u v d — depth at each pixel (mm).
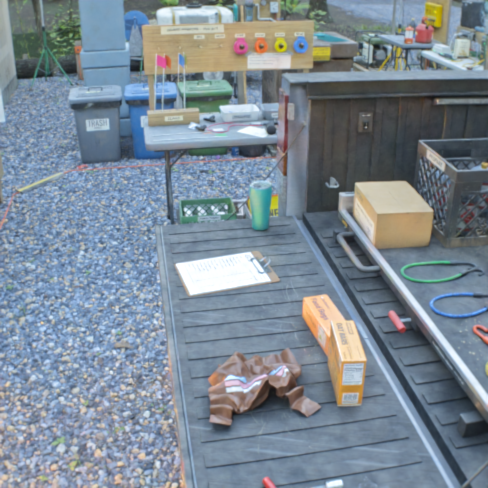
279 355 1709
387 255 2071
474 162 2353
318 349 1767
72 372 2969
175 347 1789
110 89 5589
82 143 5532
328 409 1541
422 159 2315
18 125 6851
